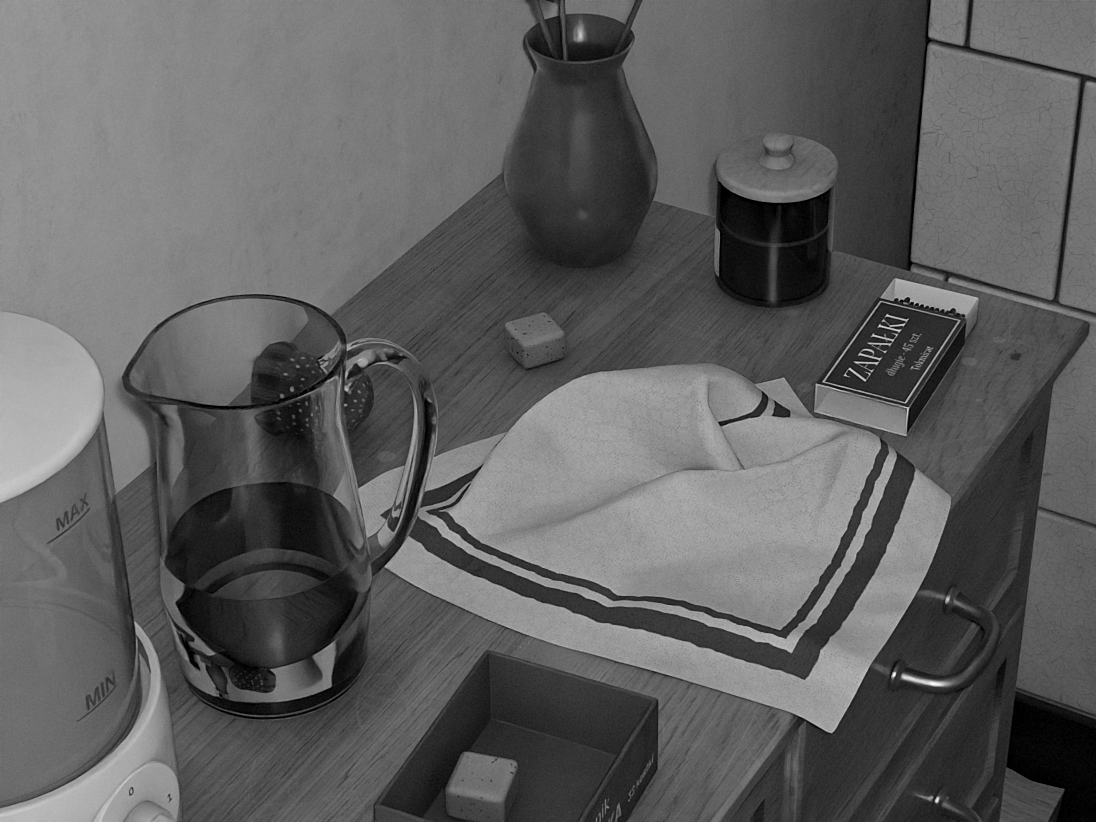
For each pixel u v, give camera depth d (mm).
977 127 2258
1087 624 2488
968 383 1603
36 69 1373
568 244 1702
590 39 1690
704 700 1356
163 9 1458
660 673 1375
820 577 1440
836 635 1392
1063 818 2447
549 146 1667
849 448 1470
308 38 1601
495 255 1741
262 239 1621
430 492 1512
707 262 1729
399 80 1715
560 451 1517
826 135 2458
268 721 1348
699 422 1473
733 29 2186
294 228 1651
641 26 2023
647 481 1484
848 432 1476
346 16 1633
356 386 1537
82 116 1420
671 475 1478
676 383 1490
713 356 1633
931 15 2223
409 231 1786
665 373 1500
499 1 1806
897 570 1445
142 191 1491
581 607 1416
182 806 1274
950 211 2320
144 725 1193
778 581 1438
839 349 1637
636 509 1465
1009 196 2278
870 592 1428
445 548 1464
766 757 1323
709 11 2131
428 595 1434
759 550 1462
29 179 1394
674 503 1470
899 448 1545
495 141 1861
